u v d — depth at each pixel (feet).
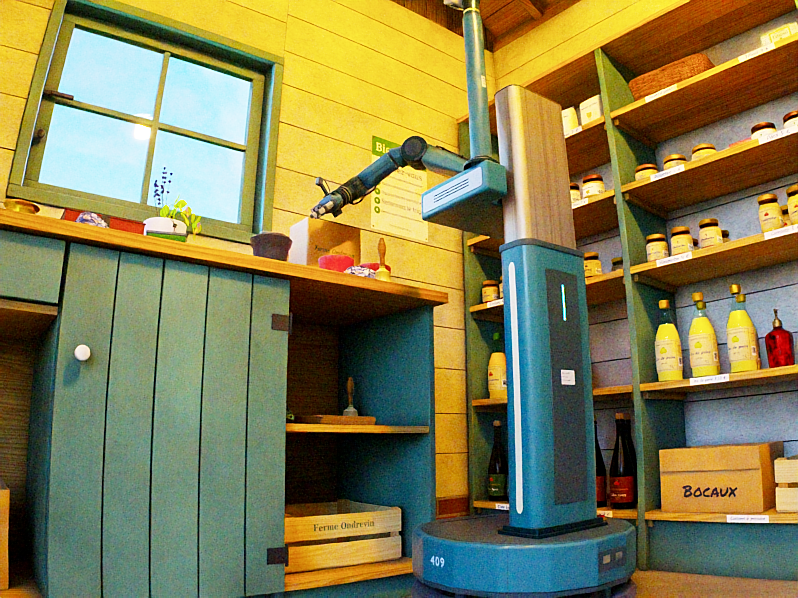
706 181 6.413
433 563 4.056
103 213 5.833
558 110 5.133
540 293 4.418
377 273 5.901
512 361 4.399
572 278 4.659
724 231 6.340
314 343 7.090
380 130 8.457
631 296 6.528
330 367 7.160
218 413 4.457
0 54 5.400
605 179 8.281
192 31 6.838
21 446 4.920
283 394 4.827
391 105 8.690
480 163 4.646
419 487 5.760
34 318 4.042
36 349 5.063
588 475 4.343
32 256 3.815
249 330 4.787
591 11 8.809
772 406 5.979
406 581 5.362
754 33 6.607
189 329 4.446
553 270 4.545
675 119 6.982
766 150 5.586
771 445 5.437
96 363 3.967
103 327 4.046
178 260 4.552
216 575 4.163
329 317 6.724
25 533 4.715
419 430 5.700
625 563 3.870
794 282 5.980
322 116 7.869
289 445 6.626
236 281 4.766
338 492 6.844
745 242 5.515
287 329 4.958
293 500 6.512
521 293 4.422
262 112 7.558
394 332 6.445
